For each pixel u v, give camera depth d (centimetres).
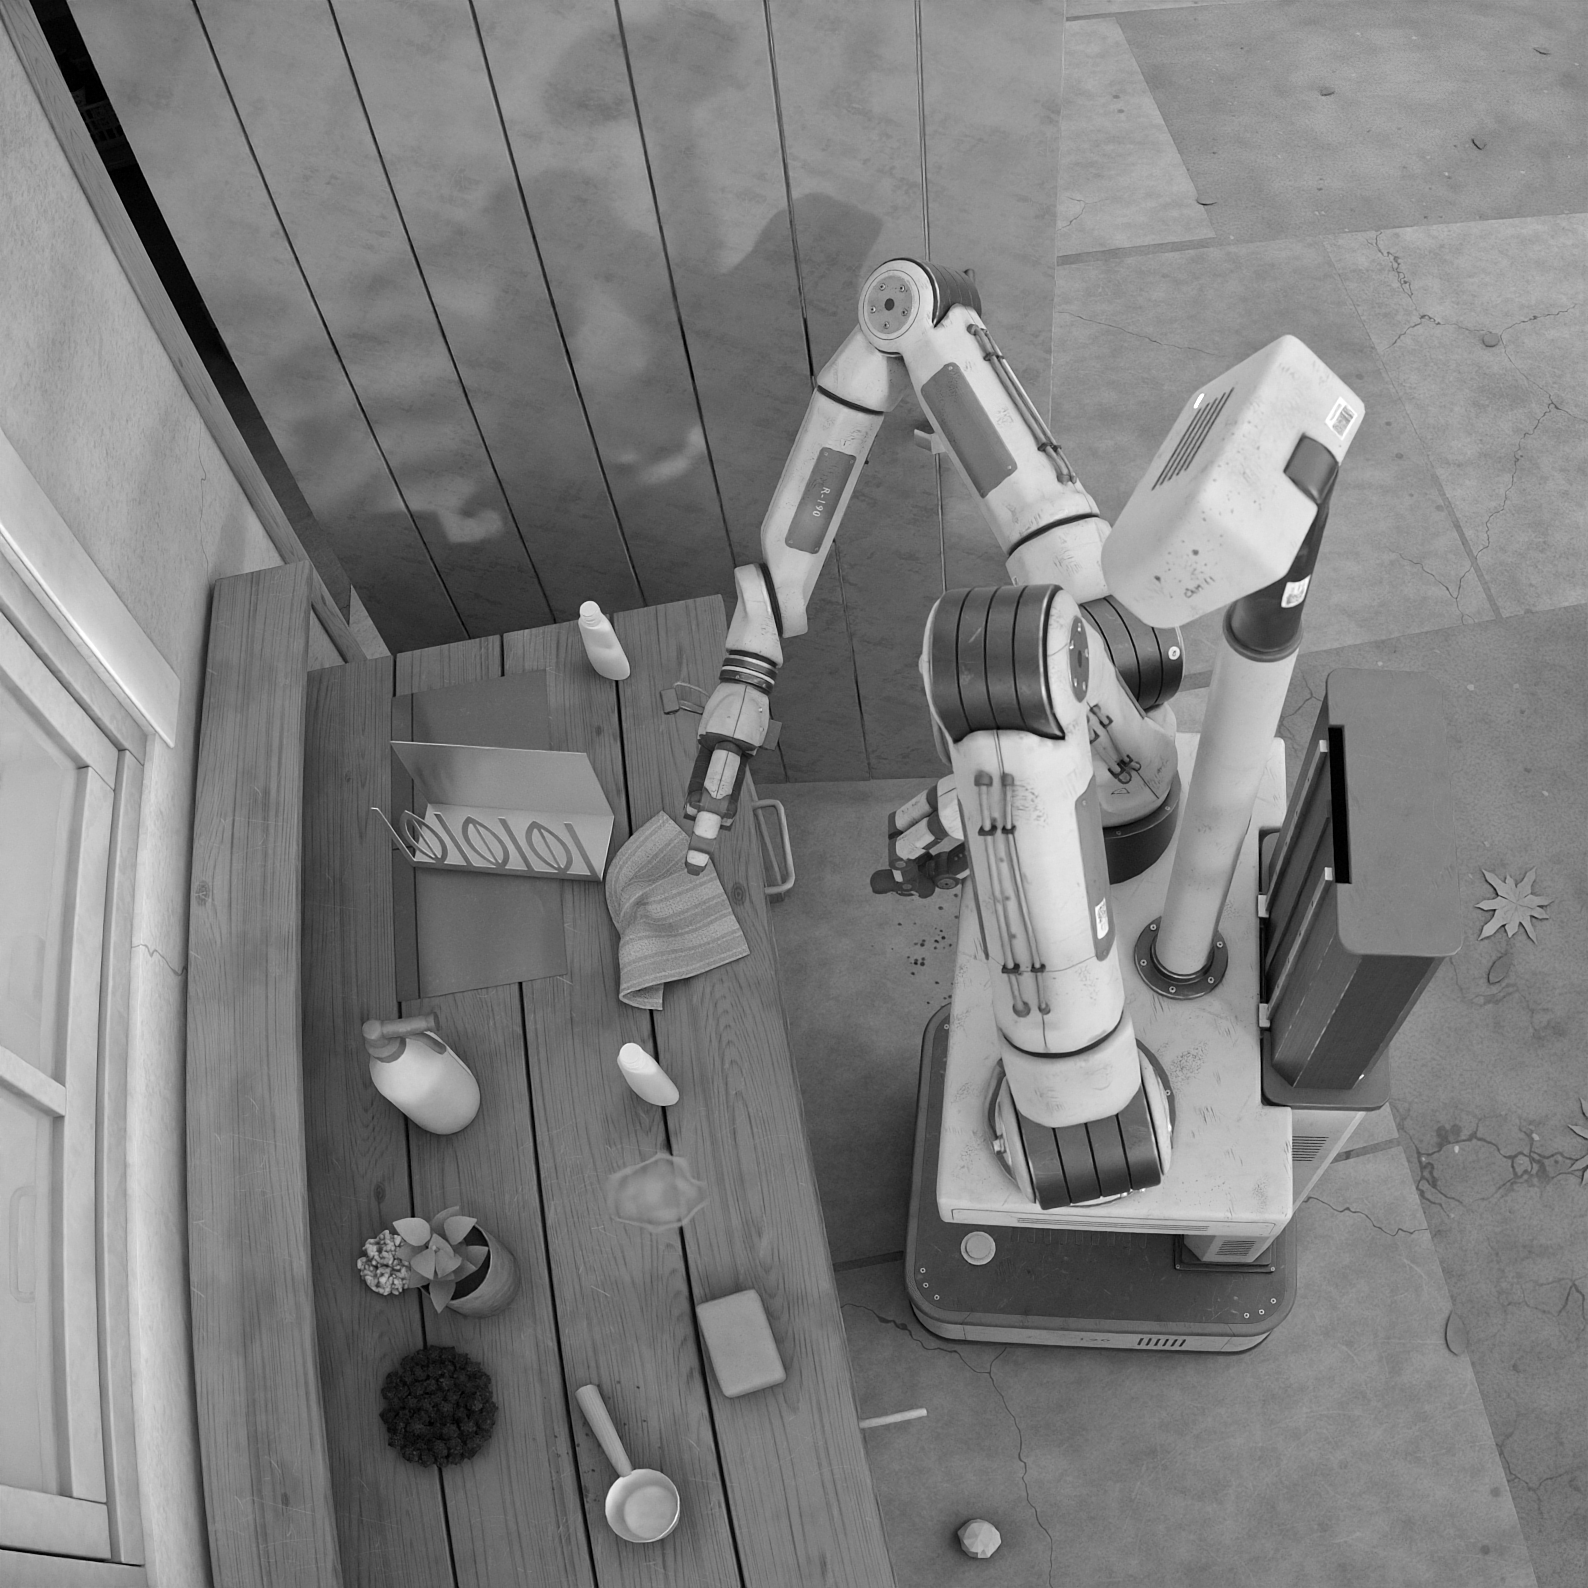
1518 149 379.3
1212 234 354.2
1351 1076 137.5
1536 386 332.0
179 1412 117.8
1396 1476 211.9
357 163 150.3
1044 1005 108.1
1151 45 396.4
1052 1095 111.5
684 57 144.1
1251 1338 203.5
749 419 190.6
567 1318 147.3
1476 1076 247.3
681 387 184.8
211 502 174.0
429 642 226.9
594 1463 139.3
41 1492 94.0
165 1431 114.1
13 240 124.6
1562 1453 213.5
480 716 185.5
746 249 166.7
